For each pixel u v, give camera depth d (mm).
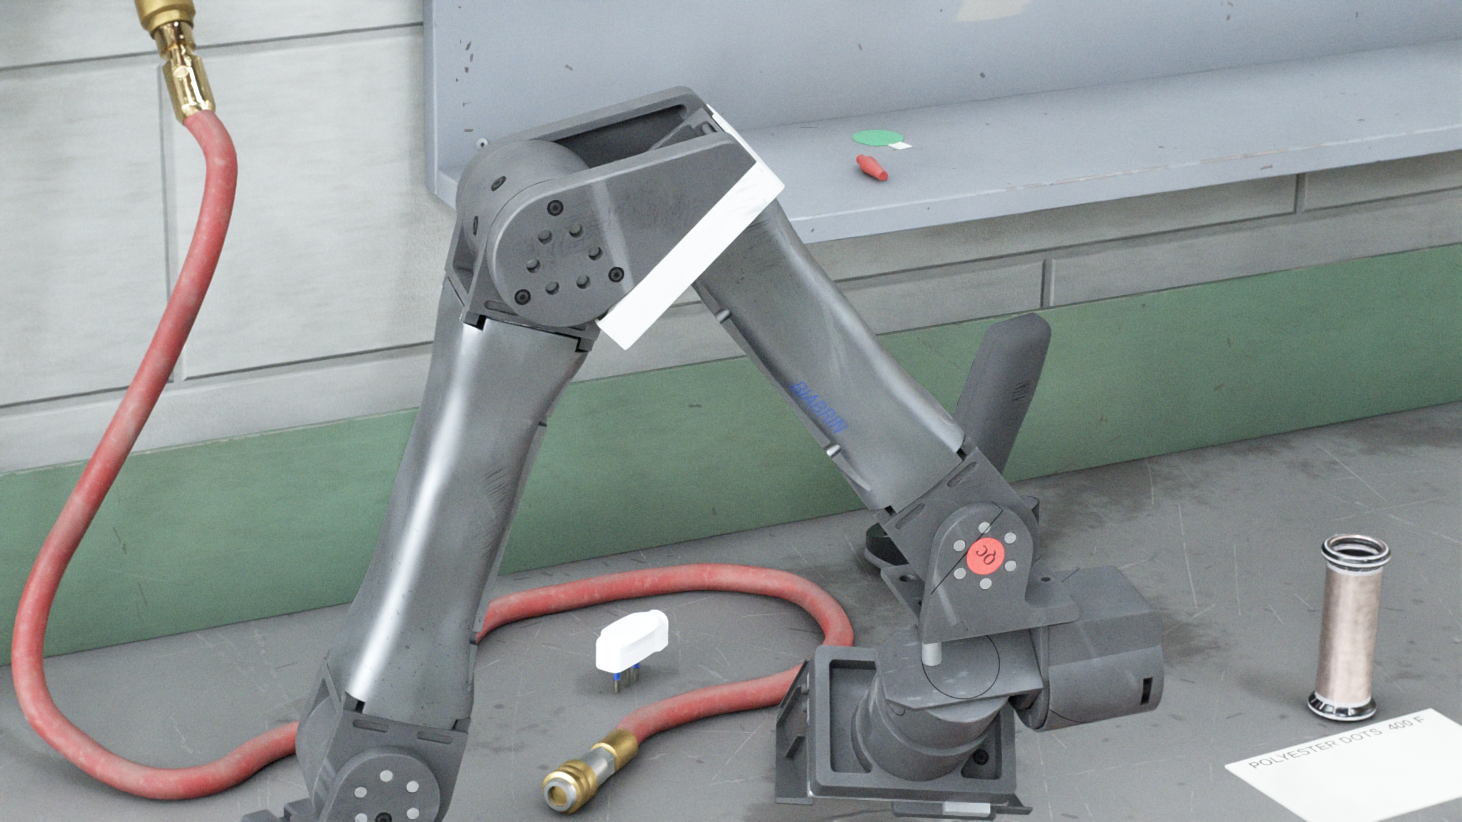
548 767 1934
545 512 2172
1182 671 2063
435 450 1517
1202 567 2205
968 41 2238
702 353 2250
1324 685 2004
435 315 2153
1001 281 2337
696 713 1981
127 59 2007
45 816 1870
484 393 1506
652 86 2145
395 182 2110
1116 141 2176
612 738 1922
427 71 2085
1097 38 2282
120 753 1940
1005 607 1599
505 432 1516
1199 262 2408
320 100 2069
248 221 2075
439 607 1538
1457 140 2227
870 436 1562
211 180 1852
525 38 2095
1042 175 2107
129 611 2065
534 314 1482
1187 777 1937
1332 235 2453
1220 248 2412
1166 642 2100
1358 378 2435
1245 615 2139
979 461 1579
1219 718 2006
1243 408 2398
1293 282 2380
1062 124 2208
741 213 1489
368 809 1553
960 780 1711
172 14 1882
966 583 1589
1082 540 2241
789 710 1793
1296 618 2136
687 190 1479
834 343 1541
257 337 2104
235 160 1857
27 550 2022
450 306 1515
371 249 2118
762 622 2116
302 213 2089
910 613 1611
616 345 2219
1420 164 2467
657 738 1969
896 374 1559
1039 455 2332
